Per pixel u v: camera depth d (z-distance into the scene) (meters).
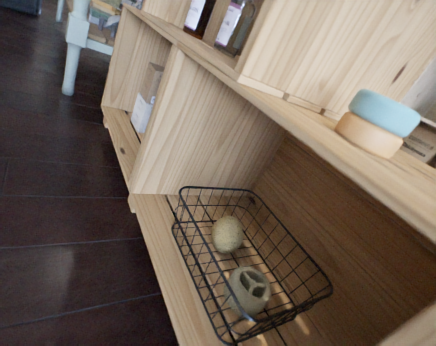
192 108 0.493
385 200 0.161
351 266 0.510
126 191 0.633
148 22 0.548
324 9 0.284
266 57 0.287
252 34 0.275
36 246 0.424
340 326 0.482
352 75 0.370
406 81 0.442
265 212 0.702
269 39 0.276
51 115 0.782
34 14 1.768
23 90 0.836
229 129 0.566
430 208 0.166
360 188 0.508
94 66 1.366
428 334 0.139
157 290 0.448
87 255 0.448
